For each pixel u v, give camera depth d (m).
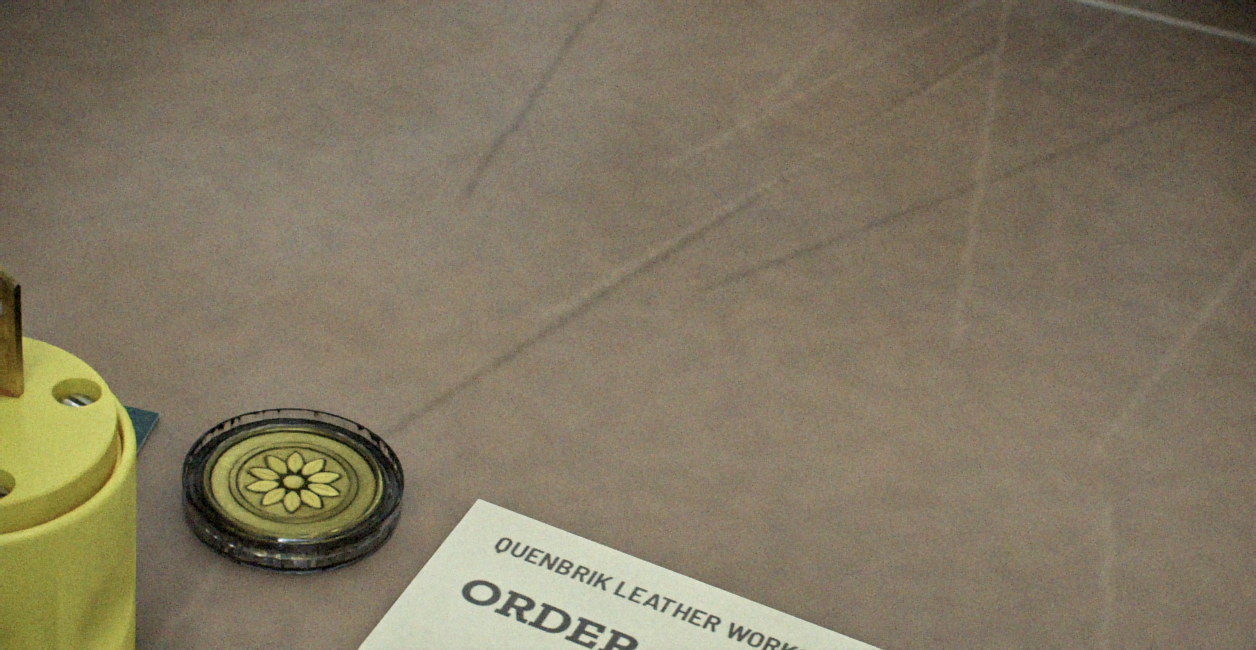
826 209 0.450
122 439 0.292
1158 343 0.429
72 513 0.278
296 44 0.472
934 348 0.418
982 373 0.414
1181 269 0.451
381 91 0.462
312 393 0.383
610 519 0.368
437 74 0.470
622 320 0.412
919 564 0.370
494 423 0.383
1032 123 0.488
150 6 0.476
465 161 0.446
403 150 0.446
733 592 0.359
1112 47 0.521
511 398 0.389
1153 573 0.376
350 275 0.411
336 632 0.340
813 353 0.412
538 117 0.462
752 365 0.406
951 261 0.442
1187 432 0.408
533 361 0.398
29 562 0.276
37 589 0.279
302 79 0.461
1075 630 0.363
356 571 0.351
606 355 0.403
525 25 0.491
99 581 0.287
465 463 0.374
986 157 0.474
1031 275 0.442
